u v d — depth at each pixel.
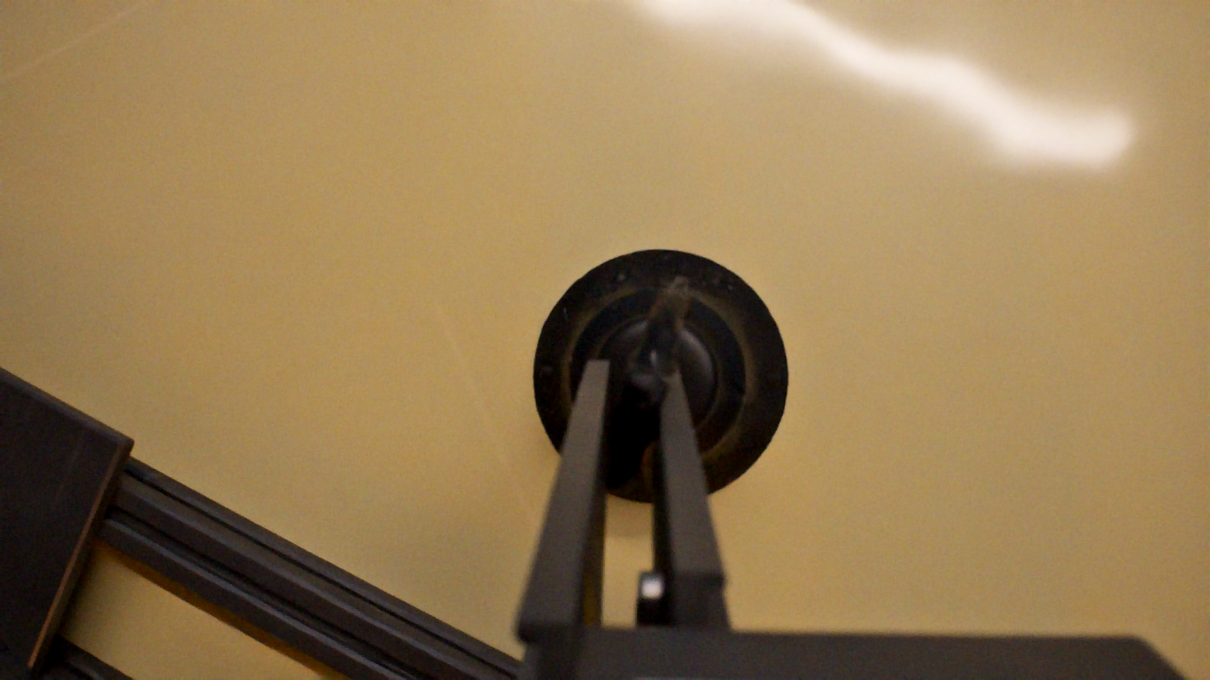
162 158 0.227
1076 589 0.197
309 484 0.219
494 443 0.214
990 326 0.202
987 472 0.200
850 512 0.204
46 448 0.199
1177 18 0.199
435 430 0.216
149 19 0.229
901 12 0.206
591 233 0.213
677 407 0.102
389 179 0.219
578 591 0.056
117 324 0.227
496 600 0.212
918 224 0.204
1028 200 0.202
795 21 0.209
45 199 0.231
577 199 0.214
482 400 0.215
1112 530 0.197
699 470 0.079
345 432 0.218
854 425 0.204
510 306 0.215
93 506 0.198
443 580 0.214
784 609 0.205
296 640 0.197
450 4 0.219
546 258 0.214
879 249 0.205
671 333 0.100
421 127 0.219
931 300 0.203
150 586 0.223
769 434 0.203
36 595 0.198
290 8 0.224
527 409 0.213
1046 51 0.202
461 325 0.216
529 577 0.057
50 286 0.230
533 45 0.216
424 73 0.219
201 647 0.221
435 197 0.218
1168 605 0.195
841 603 0.203
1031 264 0.201
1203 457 0.195
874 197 0.206
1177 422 0.196
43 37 0.233
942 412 0.202
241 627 0.220
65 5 0.232
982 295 0.202
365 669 0.195
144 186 0.227
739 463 0.201
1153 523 0.196
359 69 0.222
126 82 0.229
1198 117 0.198
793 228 0.208
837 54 0.208
